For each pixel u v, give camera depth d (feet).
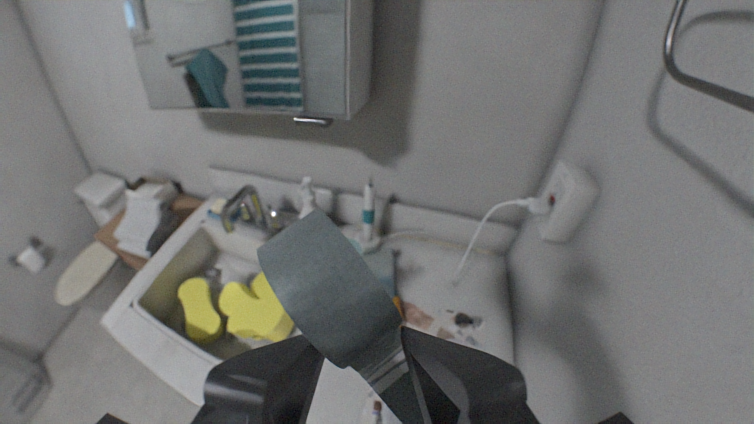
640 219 0.643
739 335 0.208
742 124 0.252
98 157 3.131
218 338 1.711
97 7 1.334
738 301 0.231
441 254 2.027
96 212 2.960
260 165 2.174
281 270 0.321
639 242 0.630
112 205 2.937
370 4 1.111
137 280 1.560
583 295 0.900
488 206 1.846
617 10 0.702
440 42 1.242
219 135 2.070
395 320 0.356
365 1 1.032
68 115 2.664
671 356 0.368
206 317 1.706
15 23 1.357
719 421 0.177
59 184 2.889
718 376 0.221
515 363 1.315
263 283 2.031
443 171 1.767
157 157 2.548
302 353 0.274
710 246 0.337
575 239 1.072
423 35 1.240
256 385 0.178
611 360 0.600
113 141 2.657
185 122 2.071
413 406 0.407
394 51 1.339
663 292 0.472
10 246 1.950
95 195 2.756
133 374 2.817
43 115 2.300
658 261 0.523
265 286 2.012
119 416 2.189
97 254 3.078
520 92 1.283
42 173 2.494
